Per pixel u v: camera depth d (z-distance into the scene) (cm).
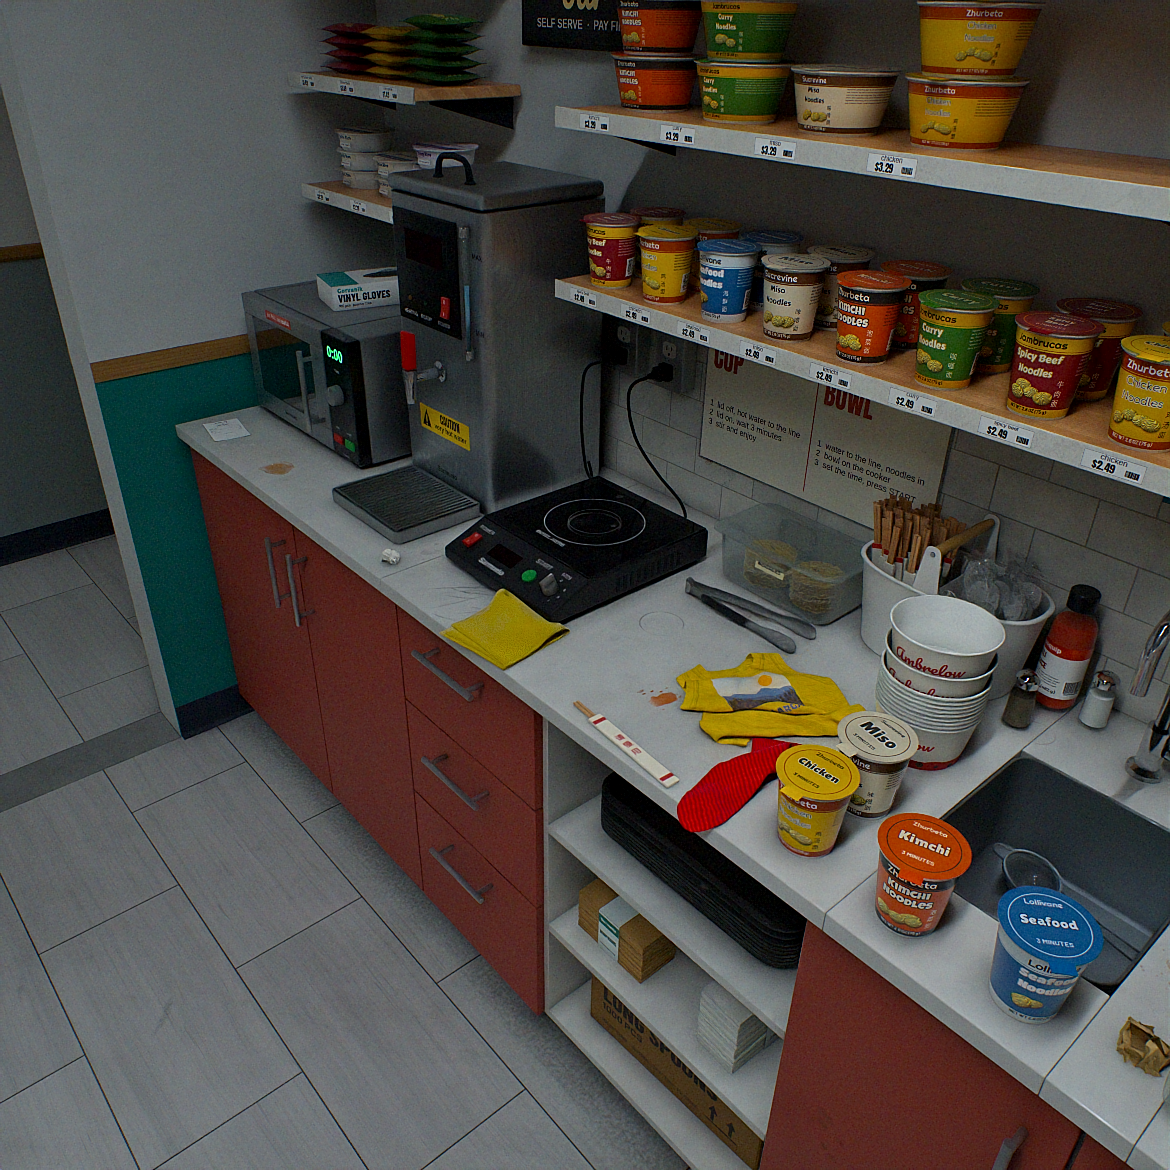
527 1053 194.2
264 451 220.7
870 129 131.6
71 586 342.3
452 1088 187.7
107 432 228.4
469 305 174.4
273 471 211.5
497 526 177.2
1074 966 93.0
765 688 146.0
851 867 117.6
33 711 283.0
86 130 201.8
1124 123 121.8
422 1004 203.2
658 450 202.0
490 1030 198.4
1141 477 107.5
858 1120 123.3
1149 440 108.8
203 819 247.4
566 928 175.9
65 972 208.3
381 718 200.5
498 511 181.4
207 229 225.2
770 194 164.4
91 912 221.9
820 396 166.4
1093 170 108.2
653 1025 159.6
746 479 186.0
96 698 288.7
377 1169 174.5
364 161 221.3
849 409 162.8
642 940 163.1
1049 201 105.4
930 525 145.5
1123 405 109.3
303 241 241.1
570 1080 189.5
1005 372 132.8
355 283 215.6
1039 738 138.9
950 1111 109.9
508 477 191.8
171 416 236.8
